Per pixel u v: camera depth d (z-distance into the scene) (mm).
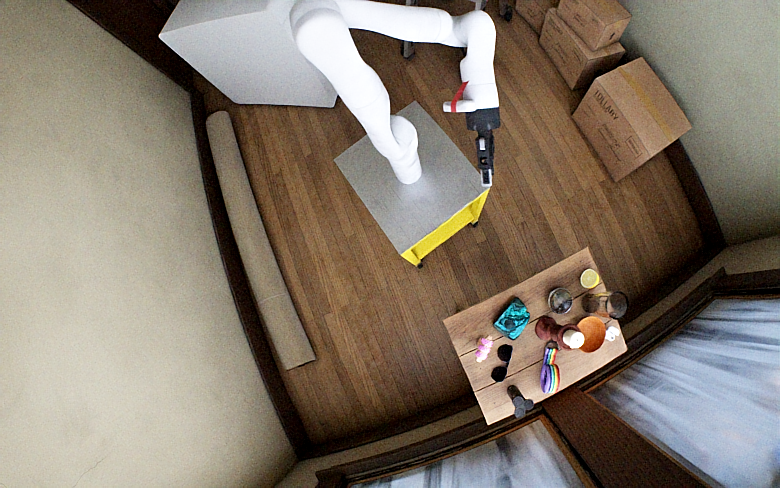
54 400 517
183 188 1620
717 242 1276
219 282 1639
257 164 1978
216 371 1307
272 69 1556
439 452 1094
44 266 649
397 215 1127
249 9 1098
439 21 514
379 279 1737
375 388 1663
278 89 1783
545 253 1595
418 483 942
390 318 1699
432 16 507
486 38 546
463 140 1753
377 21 505
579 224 1577
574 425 774
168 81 1756
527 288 1013
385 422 1627
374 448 1371
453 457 1039
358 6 484
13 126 563
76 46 910
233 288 1717
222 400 1247
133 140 1290
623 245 1513
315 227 1842
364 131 1868
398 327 1686
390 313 1703
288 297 1725
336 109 1924
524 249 1619
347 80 560
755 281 681
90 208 925
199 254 1561
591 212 1571
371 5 486
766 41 474
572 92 1669
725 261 1071
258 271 1694
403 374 1647
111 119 1147
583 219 1576
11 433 321
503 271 1625
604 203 1562
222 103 2125
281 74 1600
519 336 998
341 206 1830
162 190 1428
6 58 480
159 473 744
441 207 1103
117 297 938
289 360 1596
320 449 1564
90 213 919
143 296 1074
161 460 784
